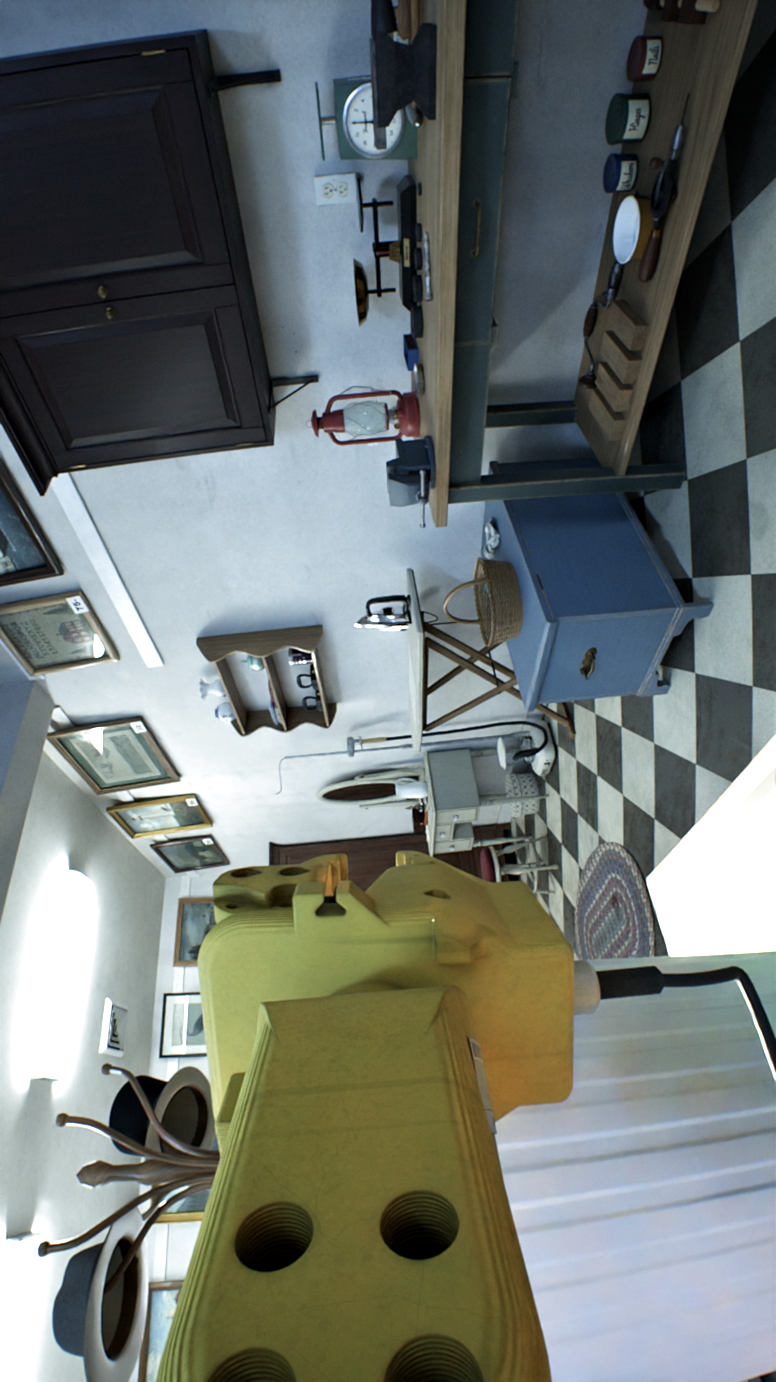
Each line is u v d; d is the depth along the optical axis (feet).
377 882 0.375
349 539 8.401
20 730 9.595
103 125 3.993
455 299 4.246
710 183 4.773
